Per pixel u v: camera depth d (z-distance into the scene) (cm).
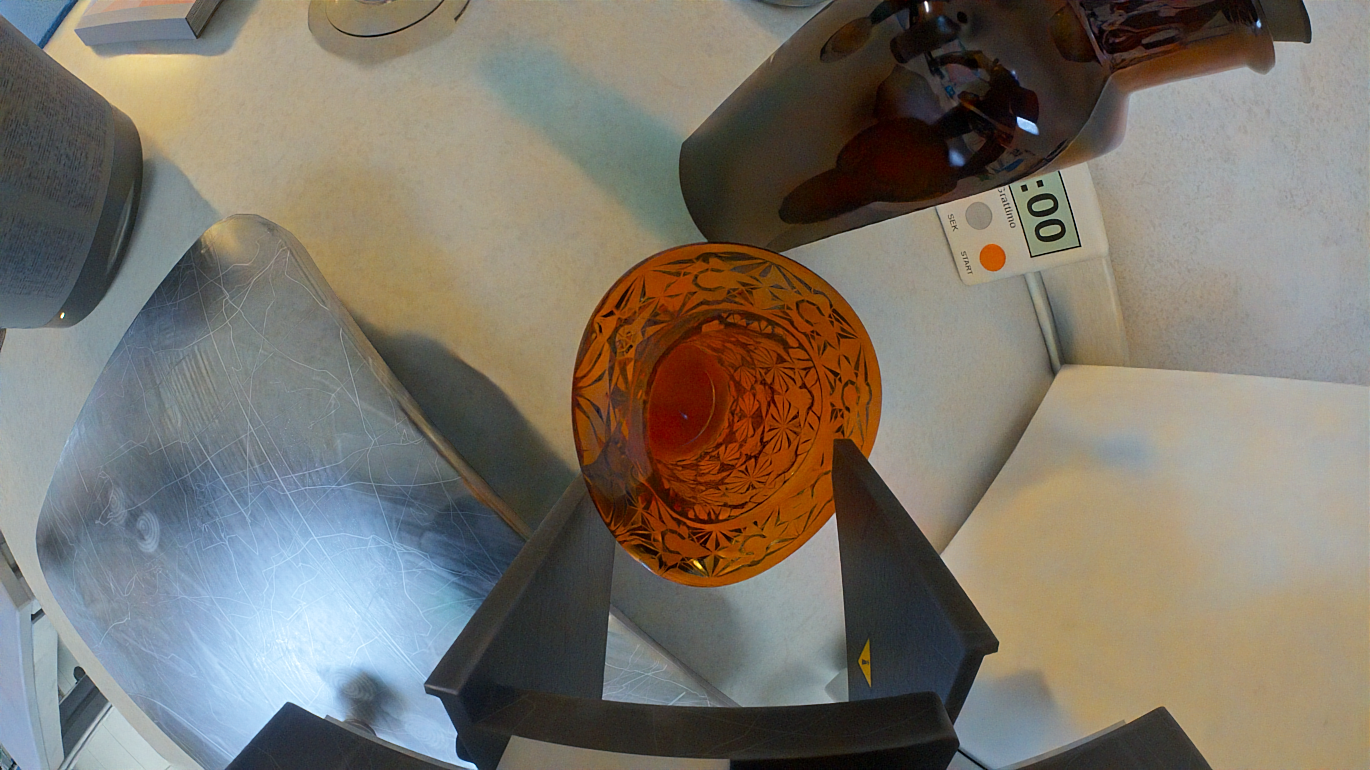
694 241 15.5
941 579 5.2
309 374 8.2
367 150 11.2
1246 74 7.0
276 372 7.8
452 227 12.6
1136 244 19.1
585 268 14.2
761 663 17.9
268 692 7.5
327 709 8.2
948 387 21.0
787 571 18.0
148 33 5.7
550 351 14.0
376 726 8.7
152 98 7.0
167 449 6.5
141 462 6.1
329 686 8.3
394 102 11.4
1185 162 13.4
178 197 8.5
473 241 12.9
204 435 7.1
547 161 13.5
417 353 12.5
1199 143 11.9
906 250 19.4
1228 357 15.9
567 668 6.7
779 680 18.4
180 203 8.5
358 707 8.6
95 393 5.3
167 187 8.2
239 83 8.8
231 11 7.9
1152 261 18.6
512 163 13.1
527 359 13.7
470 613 9.8
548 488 14.2
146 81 6.6
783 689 18.6
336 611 8.5
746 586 17.3
